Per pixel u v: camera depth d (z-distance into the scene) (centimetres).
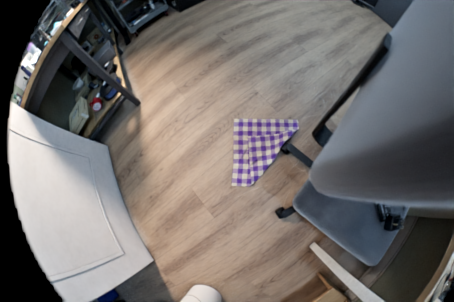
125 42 108.9
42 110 26.8
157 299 57.8
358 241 31.0
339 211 33.4
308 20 115.0
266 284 66.8
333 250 71.6
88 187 49.4
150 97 93.5
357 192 9.6
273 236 74.8
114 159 82.8
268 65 99.0
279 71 97.9
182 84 95.4
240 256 71.7
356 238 31.3
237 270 69.3
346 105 93.1
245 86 94.7
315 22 114.8
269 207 78.7
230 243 73.6
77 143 50.9
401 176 5.1
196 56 101.4
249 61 99.7
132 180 80.0
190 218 76.4
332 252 71.2
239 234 75.0
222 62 99.5
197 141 86.5
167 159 83.8
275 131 87.9
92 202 47.6
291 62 100.1
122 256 46.2
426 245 35.3
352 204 33.7
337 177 11.9
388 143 6.4
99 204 52.4
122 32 106.4
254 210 78.3
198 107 91.3
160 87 95.3
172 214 76.4
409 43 7.8
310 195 34.7
